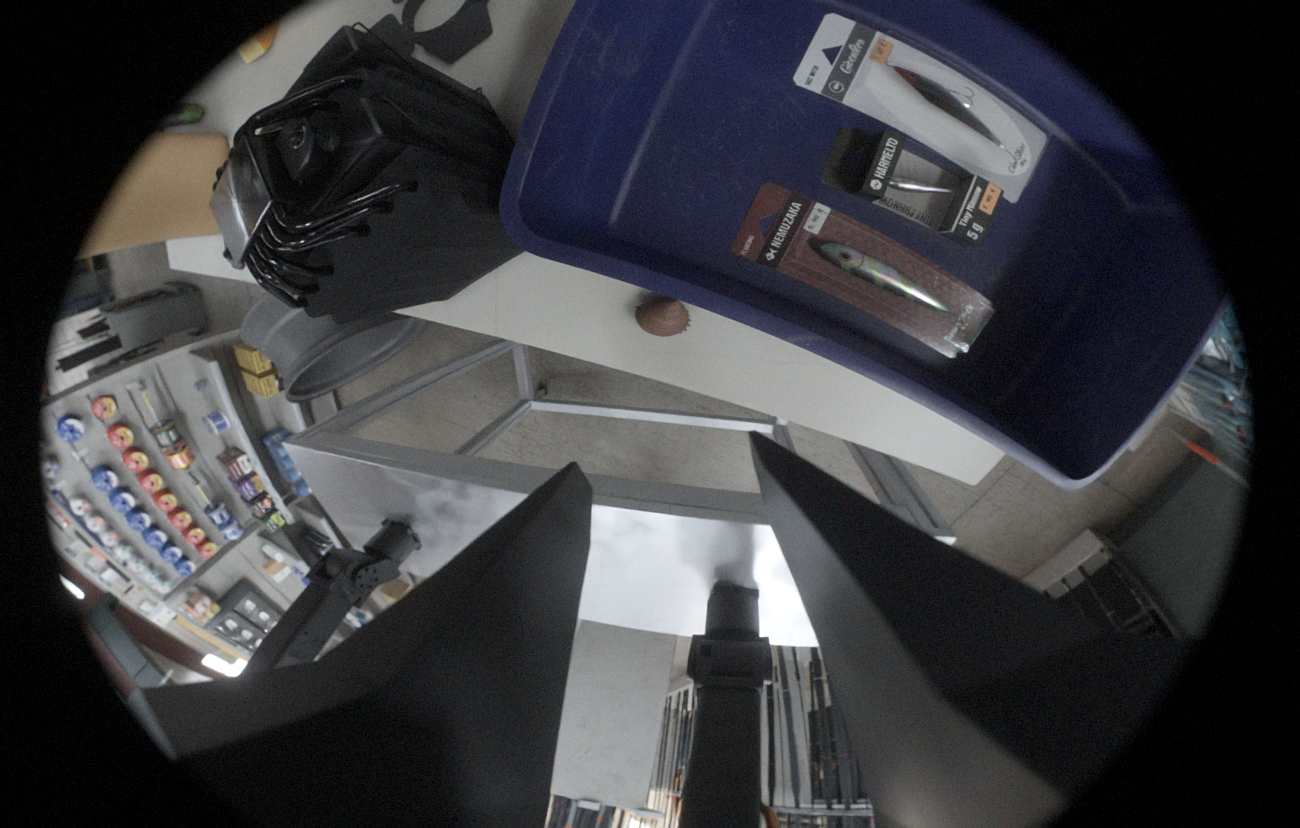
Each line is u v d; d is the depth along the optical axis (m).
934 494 1.238
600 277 0.228
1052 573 1.274
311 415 1.472
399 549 0.404
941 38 0.078
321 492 0.444
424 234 0.127
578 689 0.804
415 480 0.361
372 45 0.067
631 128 0.148
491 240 0.169
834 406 0.252
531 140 0.098
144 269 1.221
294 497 1.456
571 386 1.252
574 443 1.405
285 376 0.762
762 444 0.060
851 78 0.118
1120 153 0.067
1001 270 0.162
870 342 0.199
